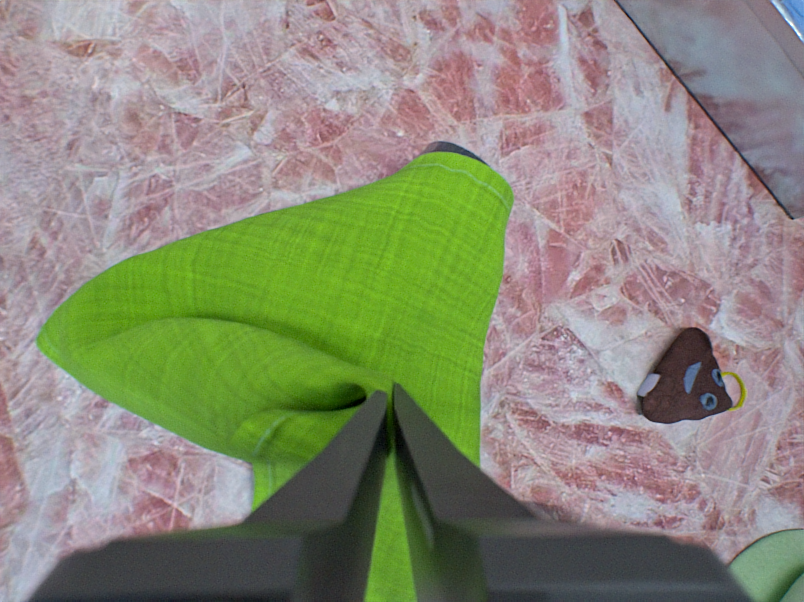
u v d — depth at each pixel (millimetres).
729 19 255
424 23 268
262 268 205
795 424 303
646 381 279
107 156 228
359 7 260
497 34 277
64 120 226
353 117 255
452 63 270
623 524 273
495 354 263
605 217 284
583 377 274
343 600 69
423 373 213
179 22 240
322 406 133
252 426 122
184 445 227
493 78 275
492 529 52
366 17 261
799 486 300
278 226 213
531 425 265
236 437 122
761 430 297
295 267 200
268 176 244
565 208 279
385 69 261
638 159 292
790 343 307
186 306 221
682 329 290
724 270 300
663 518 279
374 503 96
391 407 111
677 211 295
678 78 301
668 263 291
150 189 231
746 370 298
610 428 275
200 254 213
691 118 302
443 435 93
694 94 300
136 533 220
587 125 286
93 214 225
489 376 262
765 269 306
